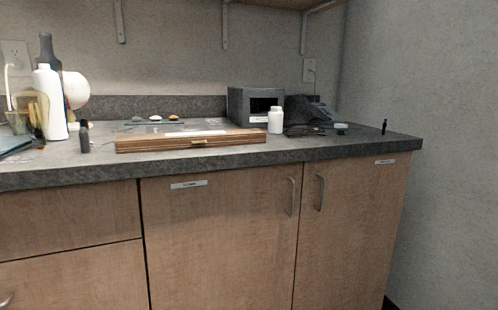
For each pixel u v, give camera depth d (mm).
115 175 506
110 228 554
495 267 735
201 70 1070
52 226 514
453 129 817
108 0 902
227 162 582
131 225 568
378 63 1075
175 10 981
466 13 761
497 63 700
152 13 957
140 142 565
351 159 743
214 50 1067
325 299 863
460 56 784
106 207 540
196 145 615
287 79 1215
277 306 792
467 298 811
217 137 628
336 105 1348
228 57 1094
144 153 566
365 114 1162
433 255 907
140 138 570
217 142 631
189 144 607
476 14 737
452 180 830
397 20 977
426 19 873
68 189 506
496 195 722
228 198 635
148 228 584
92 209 532
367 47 1125
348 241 828
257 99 1102
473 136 765
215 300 703
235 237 672
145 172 525
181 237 618
